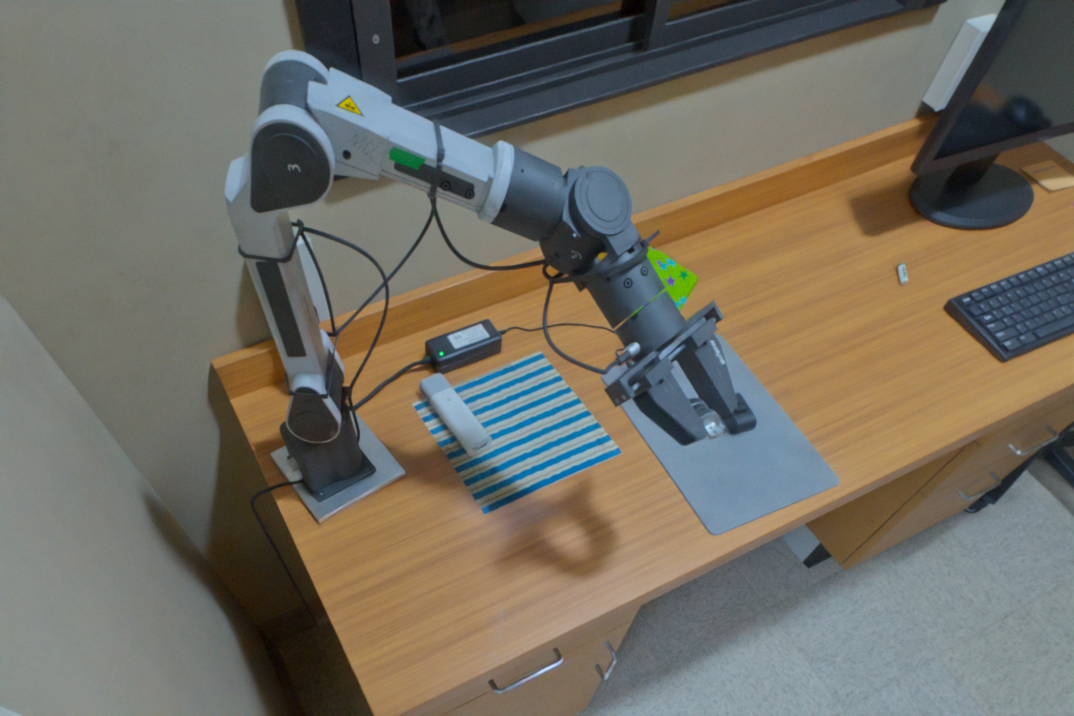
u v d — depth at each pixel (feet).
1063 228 3.623
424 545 2.693
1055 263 3.381
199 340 2.756
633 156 3.027
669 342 1.931
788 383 3.104
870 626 5.332
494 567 2.655
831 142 3.567
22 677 1.218
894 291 3.387
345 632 2.525
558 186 1.727
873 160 3.753
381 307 2.998
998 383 3.126
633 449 2.920
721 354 2.019
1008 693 5.107
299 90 1.538
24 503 1.604
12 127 1.914
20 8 1.718
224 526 3.809
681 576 2.662
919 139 3.793
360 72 2.196
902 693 5.092
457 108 2.564
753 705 5.032
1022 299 3.274
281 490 2.798
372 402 3.012
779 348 3.201
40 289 2.304
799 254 3.498
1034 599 5.462
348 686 5.046
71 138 2.000
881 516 4.613
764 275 3.423
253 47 2.027
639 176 3.139
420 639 2.517
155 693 1.919
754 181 3.443
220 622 3.481
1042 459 6.089
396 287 3.007
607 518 2.763
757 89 3.049
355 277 2.862
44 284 2.297
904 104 3.592
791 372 3.134
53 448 2.027
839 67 3.170
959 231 3.598
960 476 4.201
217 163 2.241
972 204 3.626
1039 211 3.683
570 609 2.581
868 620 5.354
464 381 3.065
